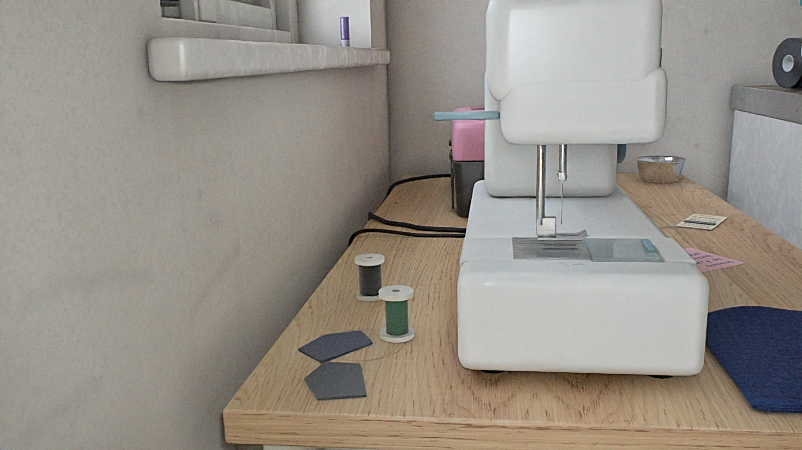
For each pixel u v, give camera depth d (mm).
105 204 385
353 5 1191
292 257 740
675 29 1303
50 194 338
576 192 727
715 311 600
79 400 362
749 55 1298
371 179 1210
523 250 541
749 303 648
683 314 472
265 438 477
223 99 551
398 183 1291
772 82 1303
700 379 501
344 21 1123
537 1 457
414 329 608
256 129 628
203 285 515
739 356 520
